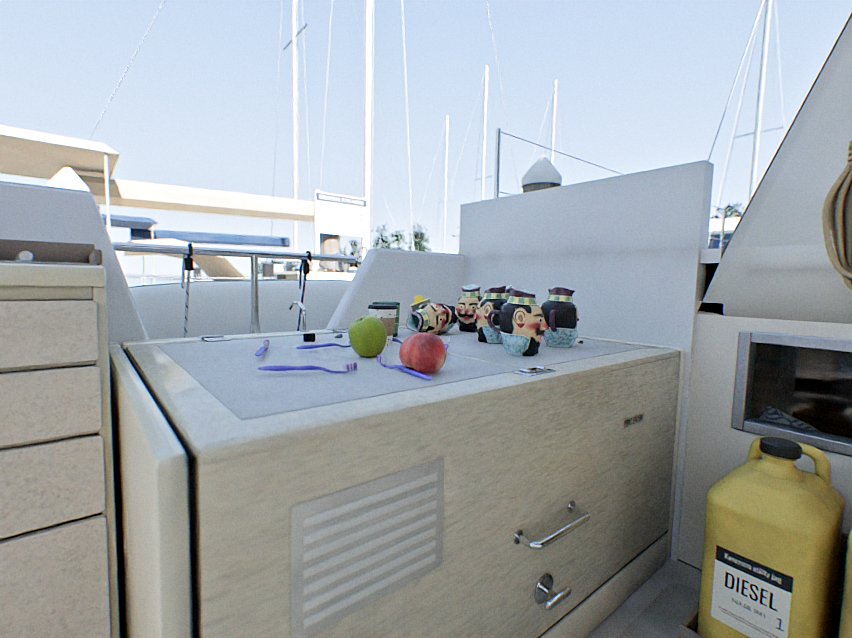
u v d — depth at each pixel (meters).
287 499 0.519
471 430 0.713
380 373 0.831
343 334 1.409
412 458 0.638
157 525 0.439
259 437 0.497
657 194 1.319
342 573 0.572
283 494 0.515
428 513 0.663
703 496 1.270
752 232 1.154
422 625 0.678
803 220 1.073
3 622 0.701
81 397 0.739
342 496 0.564
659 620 1.085
